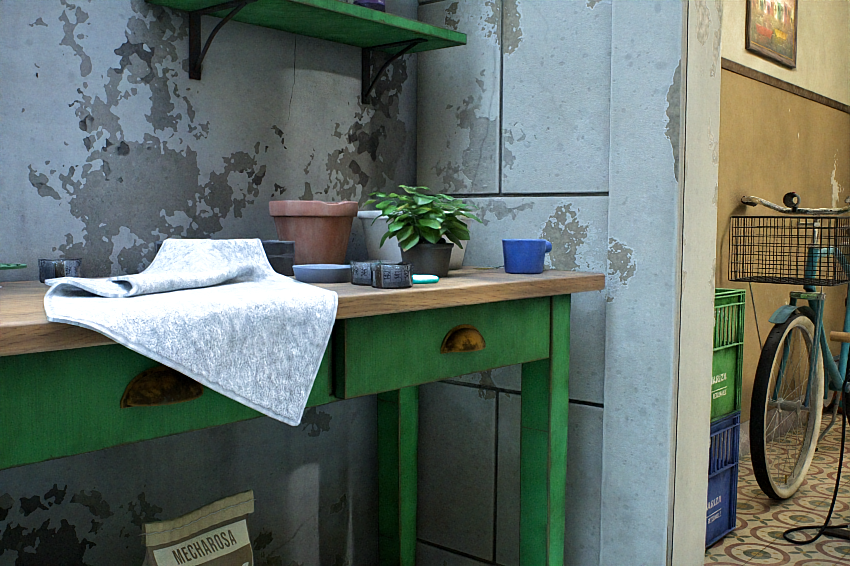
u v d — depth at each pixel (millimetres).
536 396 1573
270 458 1693
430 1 1922
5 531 1307
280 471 1714
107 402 909
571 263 1716
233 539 1379
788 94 3770
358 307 1119
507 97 1794
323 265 1385
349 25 1605
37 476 1341
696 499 1682
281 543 1725
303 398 1041
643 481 1618
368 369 1203
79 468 1394
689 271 1597
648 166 1580
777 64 3656
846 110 4429
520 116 1776
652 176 1575
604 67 1646
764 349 2840
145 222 1461
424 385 1982
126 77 1419
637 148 1592
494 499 1873
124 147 1424
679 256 1562
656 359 1589
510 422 1831
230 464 1621
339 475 1837
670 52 1540
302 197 1719
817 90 4076
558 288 1476
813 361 2920
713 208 1665
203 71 1530
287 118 1679
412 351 1270
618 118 1613
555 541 1595
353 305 1112
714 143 1653
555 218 1734
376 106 1860
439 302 1241
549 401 1556
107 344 862
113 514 1444
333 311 1070
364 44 1781
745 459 3530
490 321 1410
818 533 2606
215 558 1335
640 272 1601
